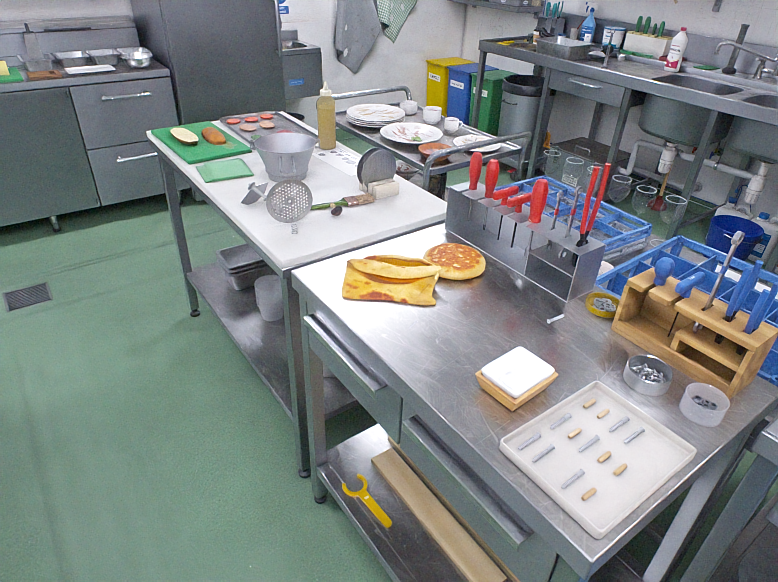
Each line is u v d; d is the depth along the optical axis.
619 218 1.925
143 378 2.273
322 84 4.143
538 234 1.407
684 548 1.449
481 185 1.509
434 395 1.000
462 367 1.067
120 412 2.112
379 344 1.115
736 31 3.356
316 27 4.296
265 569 1.623
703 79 3.346
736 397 1.027
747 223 3.244
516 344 1.134
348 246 1.484
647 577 1.422
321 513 1.785
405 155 2.127
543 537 0.819
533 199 1.296
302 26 4.226
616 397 0.993
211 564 1.629
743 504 1.042
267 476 1.896
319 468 1.693
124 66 3.163
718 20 3.417
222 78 3.345
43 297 2.723
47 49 3.118
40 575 1.582
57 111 2.934
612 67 3.517
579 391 0.993
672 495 0.859
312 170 1.890
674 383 1.053
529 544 0.876
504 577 1.412
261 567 1.627
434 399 0.991
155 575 1.595
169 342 2.472
